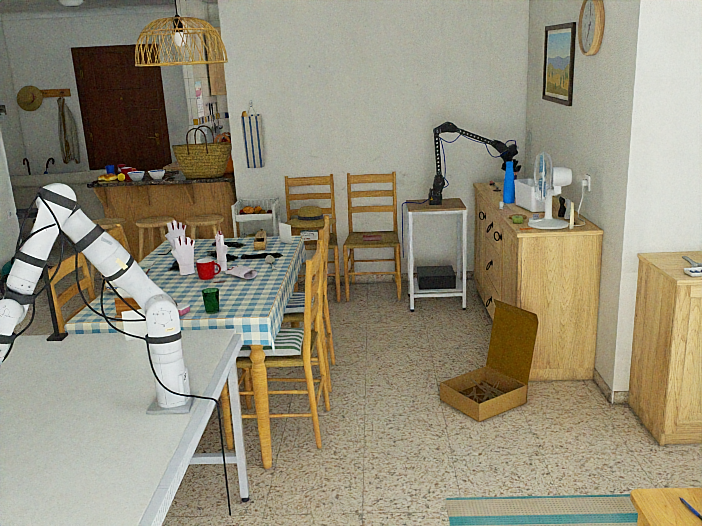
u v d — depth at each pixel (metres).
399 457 3.064
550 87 4.398
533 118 4.930
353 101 5.173
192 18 3.044
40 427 1.937
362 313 4.890
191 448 1.837
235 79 5.155
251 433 3.328
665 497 2.012
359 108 5.187
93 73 7.797
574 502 2.688
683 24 2.926
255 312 2.808
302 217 5.080
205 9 7.455
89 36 7.687
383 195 5.334
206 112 7.340
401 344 4.310
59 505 1.574
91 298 3.384
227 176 5.452
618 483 2.802
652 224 3.180
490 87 5.111
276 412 3.522
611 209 3.353
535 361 3.700
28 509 1.565
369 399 3.613
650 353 3.130
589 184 3.662
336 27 5.024
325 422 3.399
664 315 2.961
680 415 2.997
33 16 7.631
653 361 3.099
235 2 4.997
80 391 2.150
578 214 3.759
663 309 2.969
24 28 7.685
